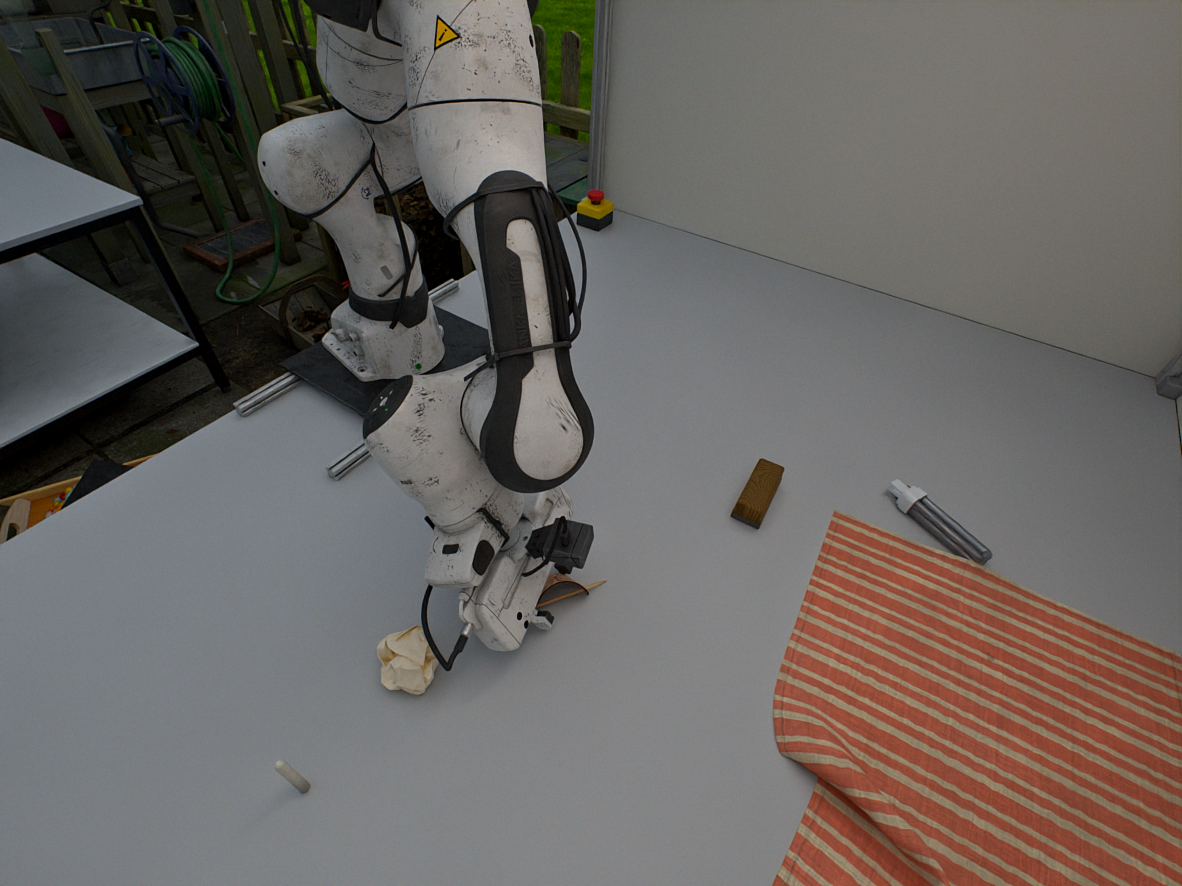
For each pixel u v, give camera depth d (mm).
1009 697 631
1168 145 888
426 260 2358
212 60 2156
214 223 2909
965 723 610
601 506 806
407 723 593
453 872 506
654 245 1386
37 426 1622
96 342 1903
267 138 680
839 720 607
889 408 978
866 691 631
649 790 557
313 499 799
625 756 578
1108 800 562
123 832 520
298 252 2752
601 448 888
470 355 1005
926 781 569
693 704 616
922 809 551
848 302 1224
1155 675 654
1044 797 562
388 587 705
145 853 509
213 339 2308
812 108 1135
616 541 764
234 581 704
